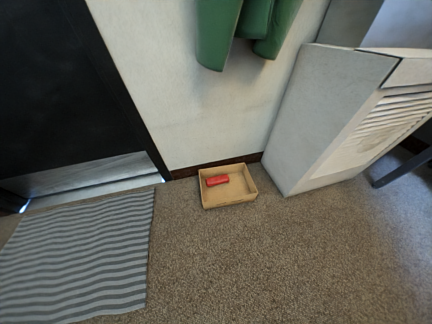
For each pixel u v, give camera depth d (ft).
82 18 0.918
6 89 1.252
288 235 1.953
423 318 1.226
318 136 1.471
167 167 2.452
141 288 1.579
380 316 1.299
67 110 1.578
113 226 2.137
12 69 1.160
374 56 0.876
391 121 1.332
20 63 1.150
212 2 0.853
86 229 2.112
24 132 1.613
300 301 1.457
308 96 1.485
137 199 2.467
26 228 2.131
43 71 1.251
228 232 2.027
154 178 2.812
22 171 2.021
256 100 1.851
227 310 1.443
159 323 1.385
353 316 1.328
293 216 2.142
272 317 1.384
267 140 2.563
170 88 1.474
